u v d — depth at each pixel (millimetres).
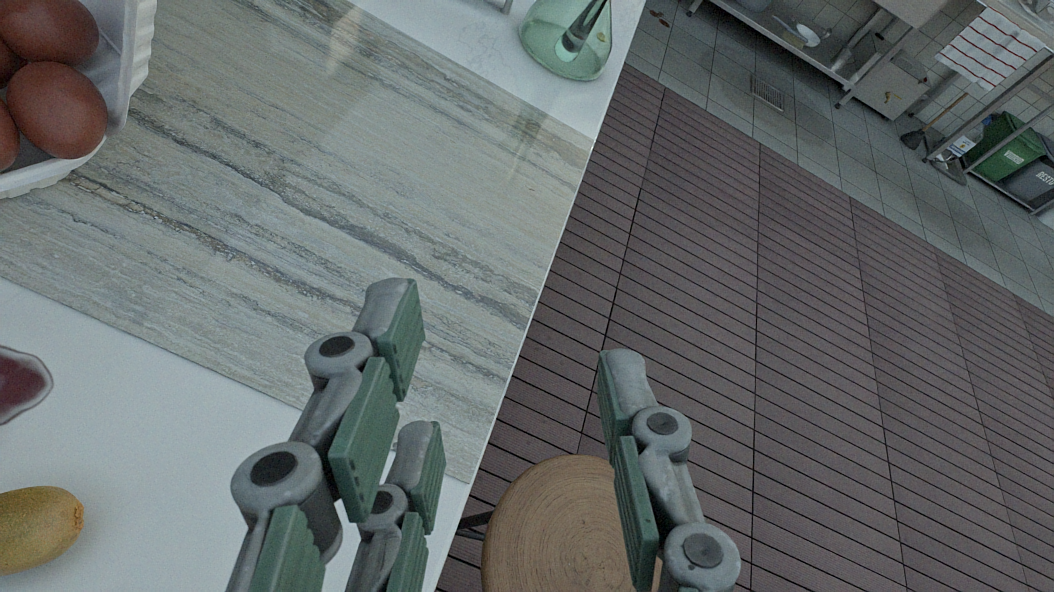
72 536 337
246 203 534
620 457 139
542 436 1589
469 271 598
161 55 587
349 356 127
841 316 2495
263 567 85
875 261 2876
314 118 625
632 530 127
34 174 433
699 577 109
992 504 2222
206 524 391
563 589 737
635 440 145
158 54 586
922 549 1944
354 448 107
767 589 1619
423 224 606
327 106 642
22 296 420
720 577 109
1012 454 2466
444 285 575
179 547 378
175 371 435
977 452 2364
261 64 636
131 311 443
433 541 444
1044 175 3982
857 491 1967
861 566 1808
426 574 429
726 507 1712
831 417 2116
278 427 443
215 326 462
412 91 714
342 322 509
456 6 862
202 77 593
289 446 104
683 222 2397
